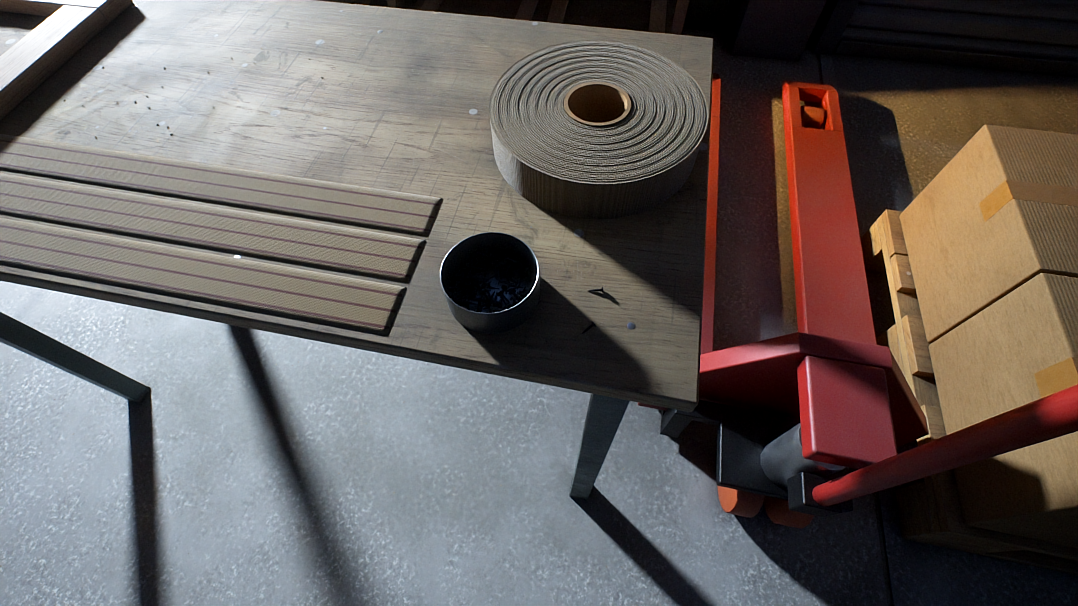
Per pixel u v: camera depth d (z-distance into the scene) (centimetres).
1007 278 92.6
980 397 94.1
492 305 42.9
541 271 45.8
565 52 54.7
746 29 182.1
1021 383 85.8
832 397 75.7
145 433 120.5
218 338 133.4
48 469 116.6
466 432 118.5
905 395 84.5
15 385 127.9
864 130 168.1
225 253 47.8
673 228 48.0
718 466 95.7
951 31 176.9
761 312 133.2
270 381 126.6
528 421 119.6
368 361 128.8
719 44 195.1
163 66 63.6
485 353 41.7
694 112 49.2
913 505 102.8
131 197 51.9
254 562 105.4
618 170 45.3
